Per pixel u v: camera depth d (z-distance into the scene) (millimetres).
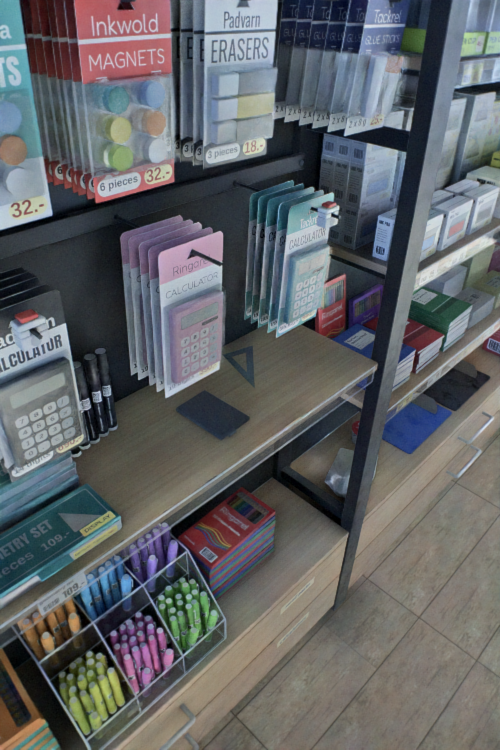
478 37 760
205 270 636
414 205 794
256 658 1164
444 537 1634
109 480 731
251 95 525
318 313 1157
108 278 755
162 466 754
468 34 737
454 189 1054
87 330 768
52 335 524
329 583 1302
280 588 1119
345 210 966
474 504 1739
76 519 650
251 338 1021
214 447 786
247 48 508
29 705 792
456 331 1274
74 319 744
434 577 1522
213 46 482
